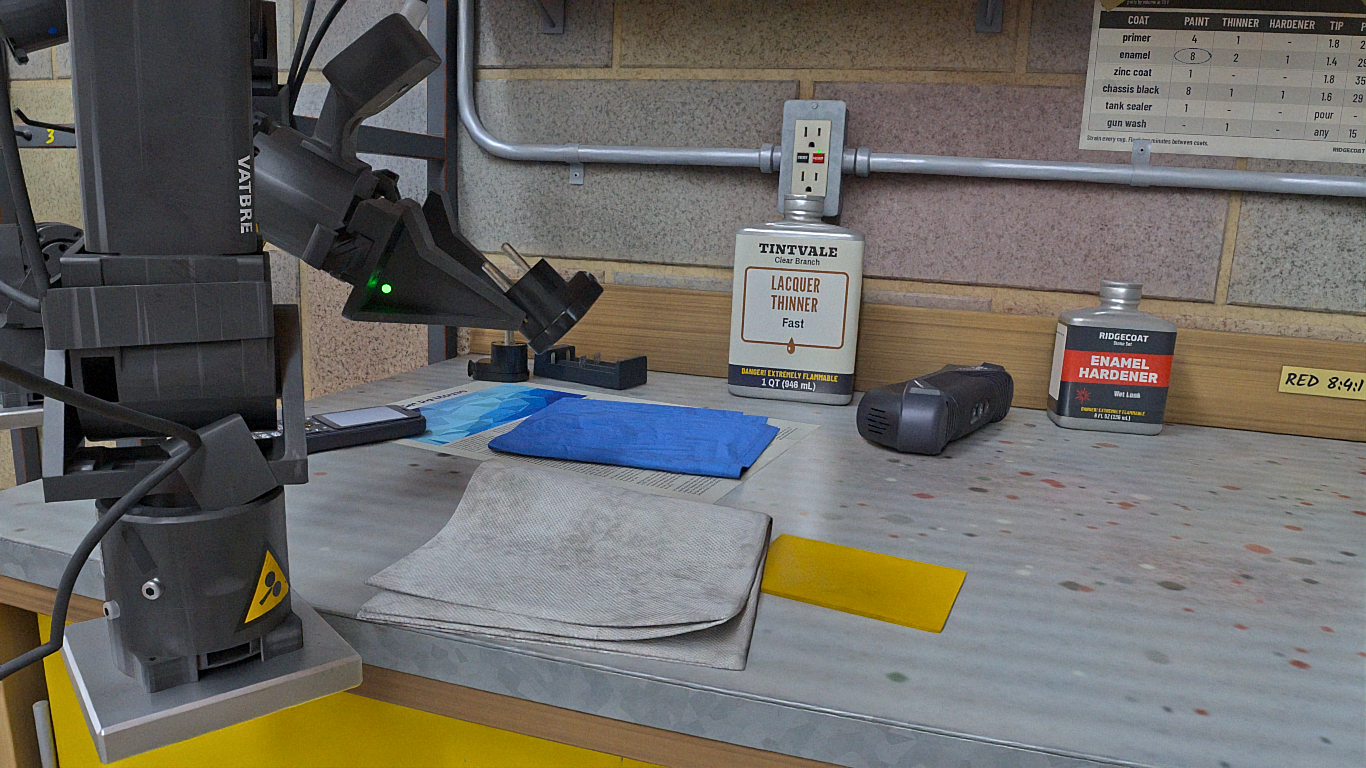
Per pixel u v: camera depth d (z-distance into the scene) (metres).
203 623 0.287
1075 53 0.800
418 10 0.421
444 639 0.361
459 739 0.413
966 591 0.424
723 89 0.898
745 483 0.578
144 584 0.277
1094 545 0.492
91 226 0.269
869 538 0.490
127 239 0.273
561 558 0.425
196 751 0.467
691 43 0.898
